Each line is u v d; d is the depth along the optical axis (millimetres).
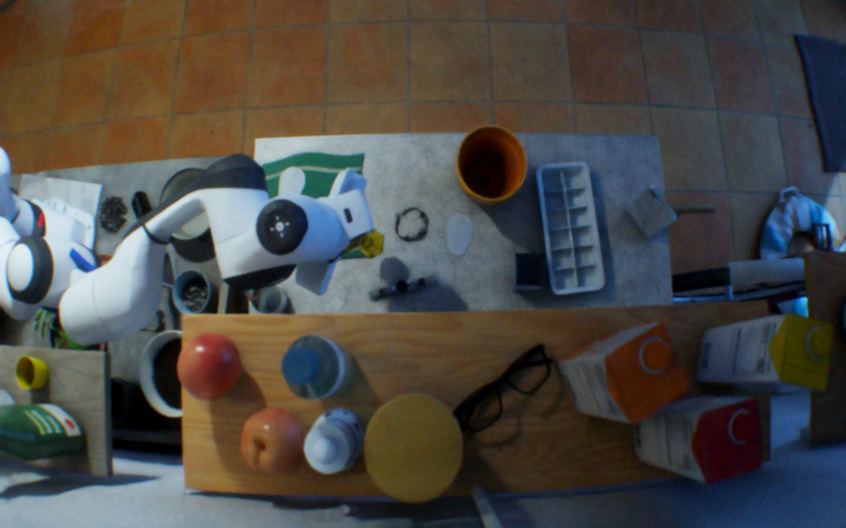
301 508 708
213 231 840
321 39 2304
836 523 431
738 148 2270
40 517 503
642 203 1198
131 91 2261
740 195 2238
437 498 767
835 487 563
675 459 617
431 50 2303
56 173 1316
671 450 627
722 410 548
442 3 2338
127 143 2224
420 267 1256
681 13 2364
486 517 581
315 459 650
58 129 2234
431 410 586
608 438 759
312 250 822
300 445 701
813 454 786
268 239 780
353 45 2301
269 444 674
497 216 1276
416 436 582
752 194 2240
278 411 705
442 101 2271
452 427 584
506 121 2261
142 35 2303
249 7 2325
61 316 851
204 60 2284
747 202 2234
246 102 2258
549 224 1272
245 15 2318
